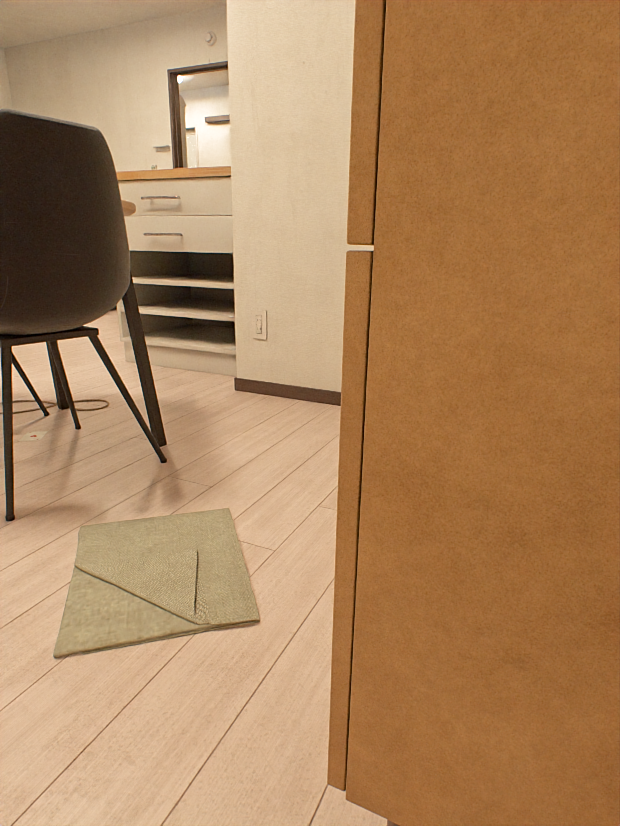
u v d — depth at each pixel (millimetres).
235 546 1084
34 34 4695
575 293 287
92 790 606
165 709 714
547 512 326
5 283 1109
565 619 340
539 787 383
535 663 357
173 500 1296
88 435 1721
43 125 1054
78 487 1355
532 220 286
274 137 1916
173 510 1247
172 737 673
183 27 4231
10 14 4290
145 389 1576
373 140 312
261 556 1070
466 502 347
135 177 2382
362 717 437
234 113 1956
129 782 616
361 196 324
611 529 313
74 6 4122
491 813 408
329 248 1943
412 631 393
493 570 352
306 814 585
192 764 639
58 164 1095
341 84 1770
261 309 2134
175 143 4566
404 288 325
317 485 1393
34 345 3194
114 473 1441
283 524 1194
